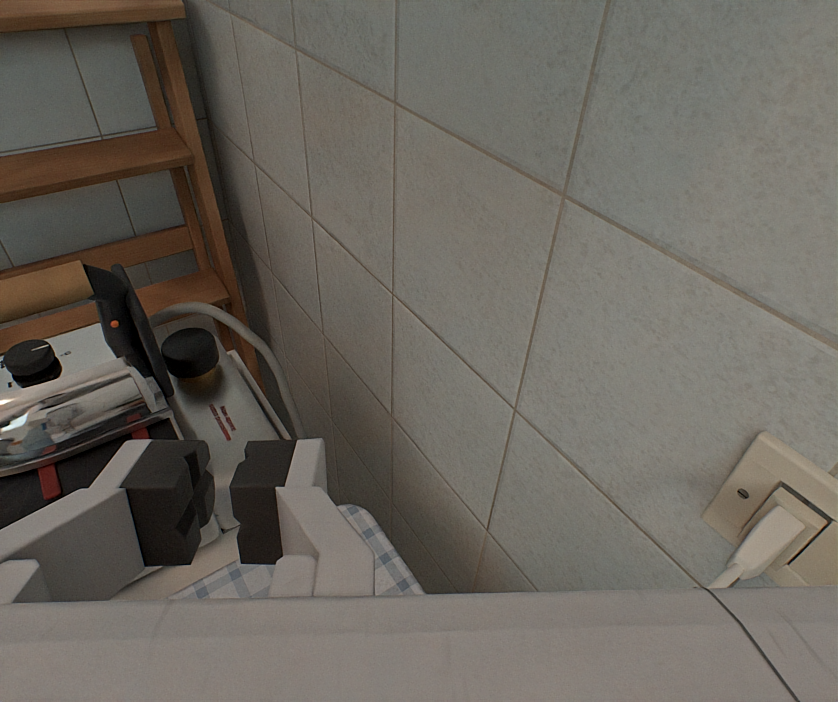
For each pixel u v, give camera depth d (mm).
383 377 710
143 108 910
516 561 582
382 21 441
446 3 374
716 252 277
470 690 52
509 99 357
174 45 786
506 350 461
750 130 244
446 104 412
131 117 907
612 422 385
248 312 1253
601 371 376
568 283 372
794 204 240
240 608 61
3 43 767
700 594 64
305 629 58
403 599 63
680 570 380
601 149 312
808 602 63
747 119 243
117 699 51
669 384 332
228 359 600
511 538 573
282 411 1328
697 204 277
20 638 56
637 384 353
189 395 553
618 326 349
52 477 423
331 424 999
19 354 421
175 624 58
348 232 641
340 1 482
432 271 515
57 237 947
